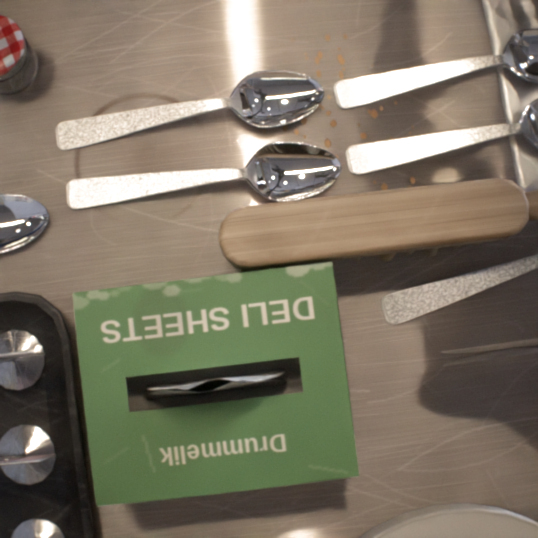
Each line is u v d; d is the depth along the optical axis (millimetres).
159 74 626
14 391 593
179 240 611
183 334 530
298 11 633
